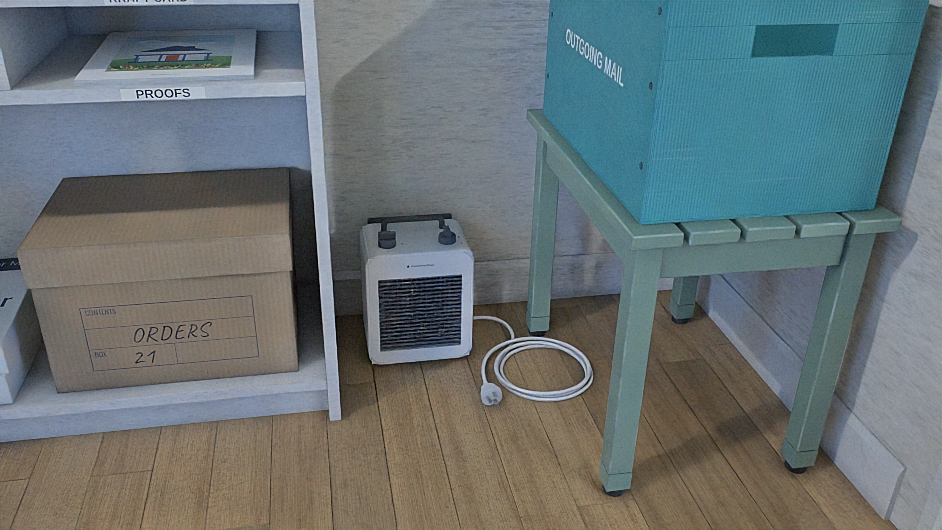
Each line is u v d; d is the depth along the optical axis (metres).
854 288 1.086
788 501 1.180
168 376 1.257
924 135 1.035
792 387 1.354
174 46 1.192
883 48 0.945
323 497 1.167
